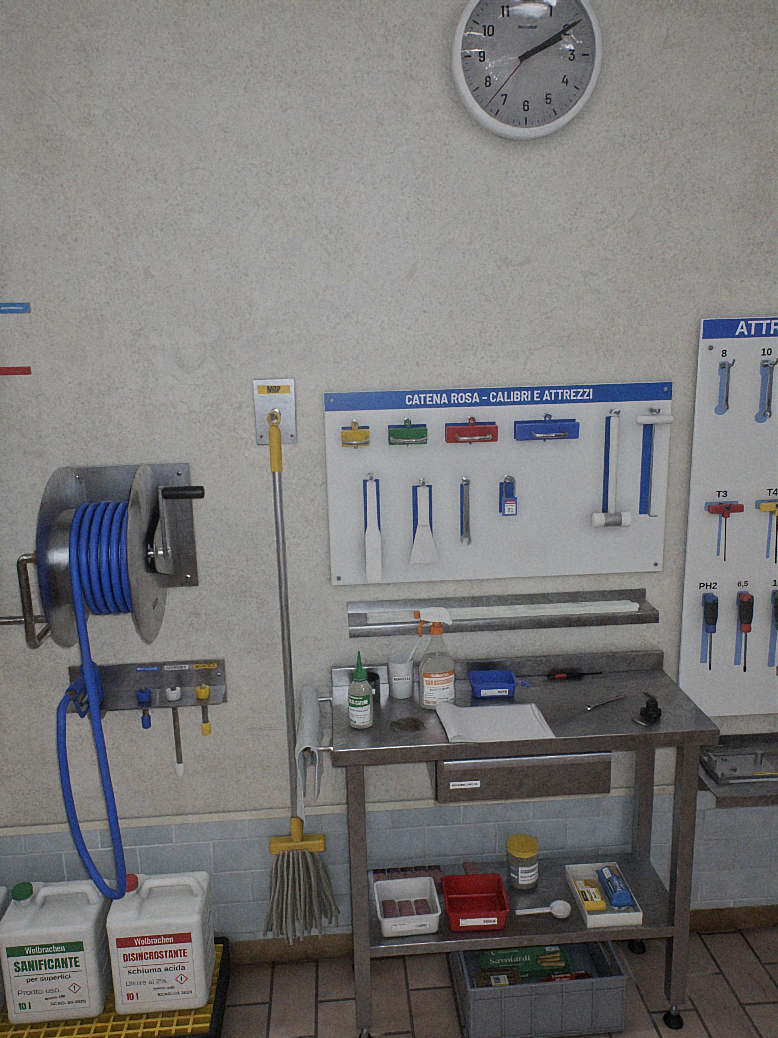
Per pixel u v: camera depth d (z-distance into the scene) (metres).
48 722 2.241
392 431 2.076
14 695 2.217
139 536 1.798
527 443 2.144
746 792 2.166
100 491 2.100
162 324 2.025
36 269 1.977
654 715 2.002
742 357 2.121
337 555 2.178
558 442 2.149
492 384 2.115
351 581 2.197
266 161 1.957
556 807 2.404
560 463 2.162
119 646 2.206
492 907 2.205
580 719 2.034
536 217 2.029
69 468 2.082
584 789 2.024
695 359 2.137
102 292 1.999
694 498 2.199
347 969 2.417
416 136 1.968
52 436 2.069
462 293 2.058
